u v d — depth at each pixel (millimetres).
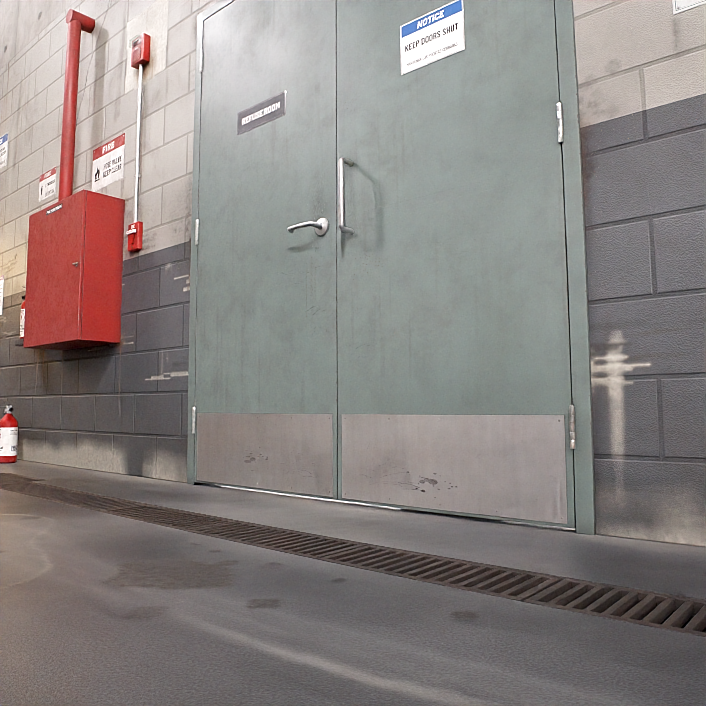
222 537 1656
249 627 976
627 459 1607
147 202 3191
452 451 1934
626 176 1651
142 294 3165
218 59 2859
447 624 985
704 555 1399
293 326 2425
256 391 2541
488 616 1020
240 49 2757
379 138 2203
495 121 1907
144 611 1051
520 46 1866
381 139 2197
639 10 1650
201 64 2934
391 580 1240
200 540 1618
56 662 832
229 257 2709
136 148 3249
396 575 1279
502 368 1843
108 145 3501
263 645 902
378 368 2143
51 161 3992
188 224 2940
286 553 1474
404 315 2086
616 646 881
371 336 2171
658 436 1561
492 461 1844
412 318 2064
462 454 1910
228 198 2740
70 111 3596
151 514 2029
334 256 2308
